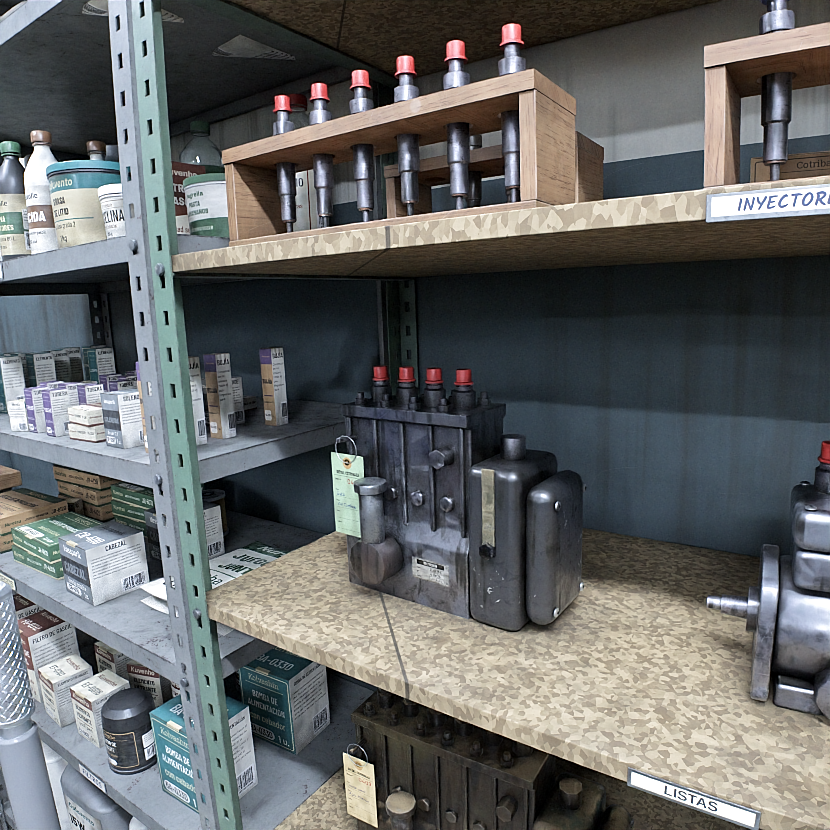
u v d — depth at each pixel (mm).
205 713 754
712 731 468
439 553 671
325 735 1103
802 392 731
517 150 512
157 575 1057
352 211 1070
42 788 865
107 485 1338
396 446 695
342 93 1040
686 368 804
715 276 765
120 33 630
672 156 769
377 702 815
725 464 796
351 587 749
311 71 1044
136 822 1095
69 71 971
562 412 914
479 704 518
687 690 521
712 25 716
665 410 829
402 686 557
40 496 1298
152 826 918
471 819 726
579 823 659
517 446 633
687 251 601
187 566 717
